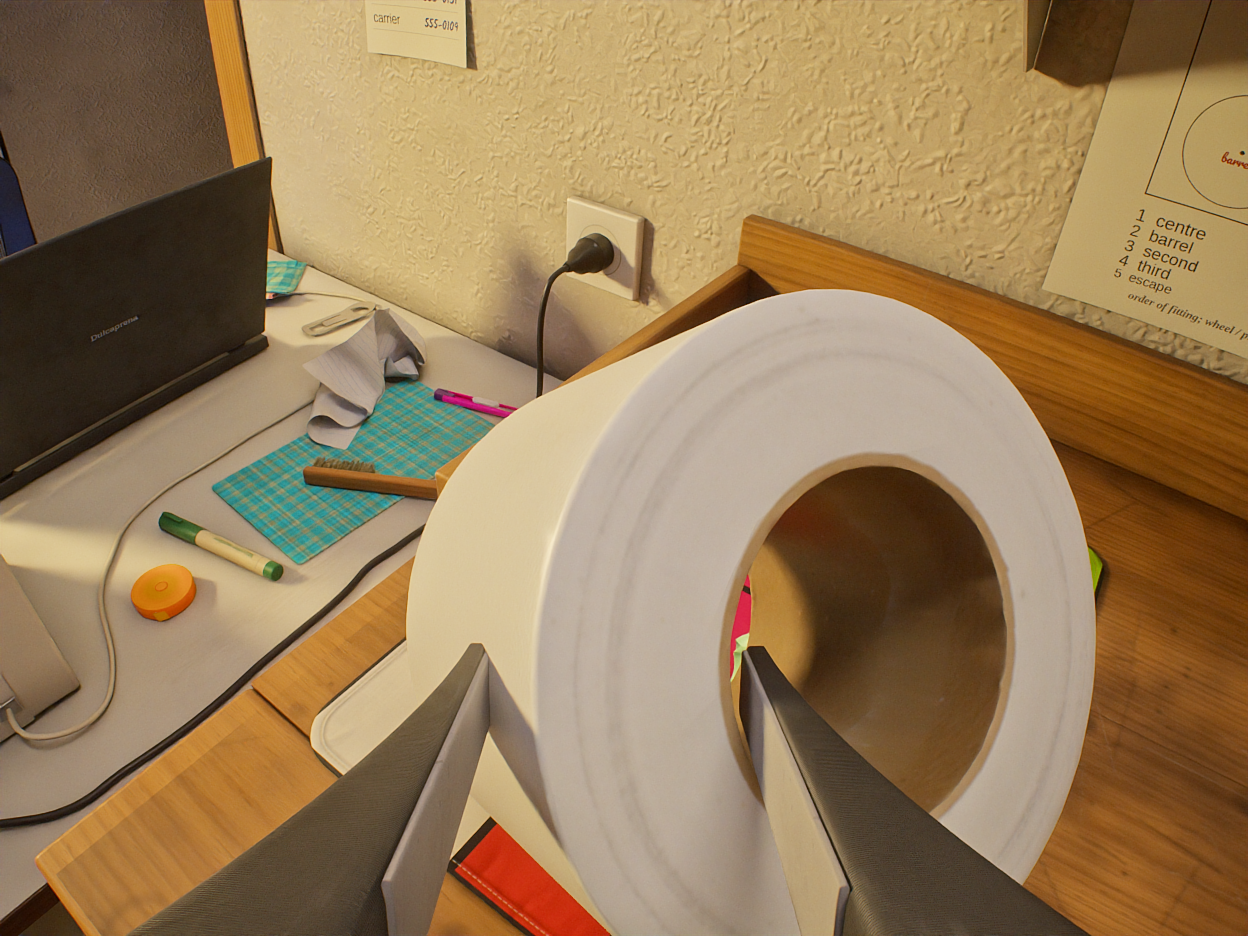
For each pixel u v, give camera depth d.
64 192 1.832
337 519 0.709
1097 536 0.500
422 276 0.973
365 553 0.681
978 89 0.514
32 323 0.624
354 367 0.837
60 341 0.663
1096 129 0.480
